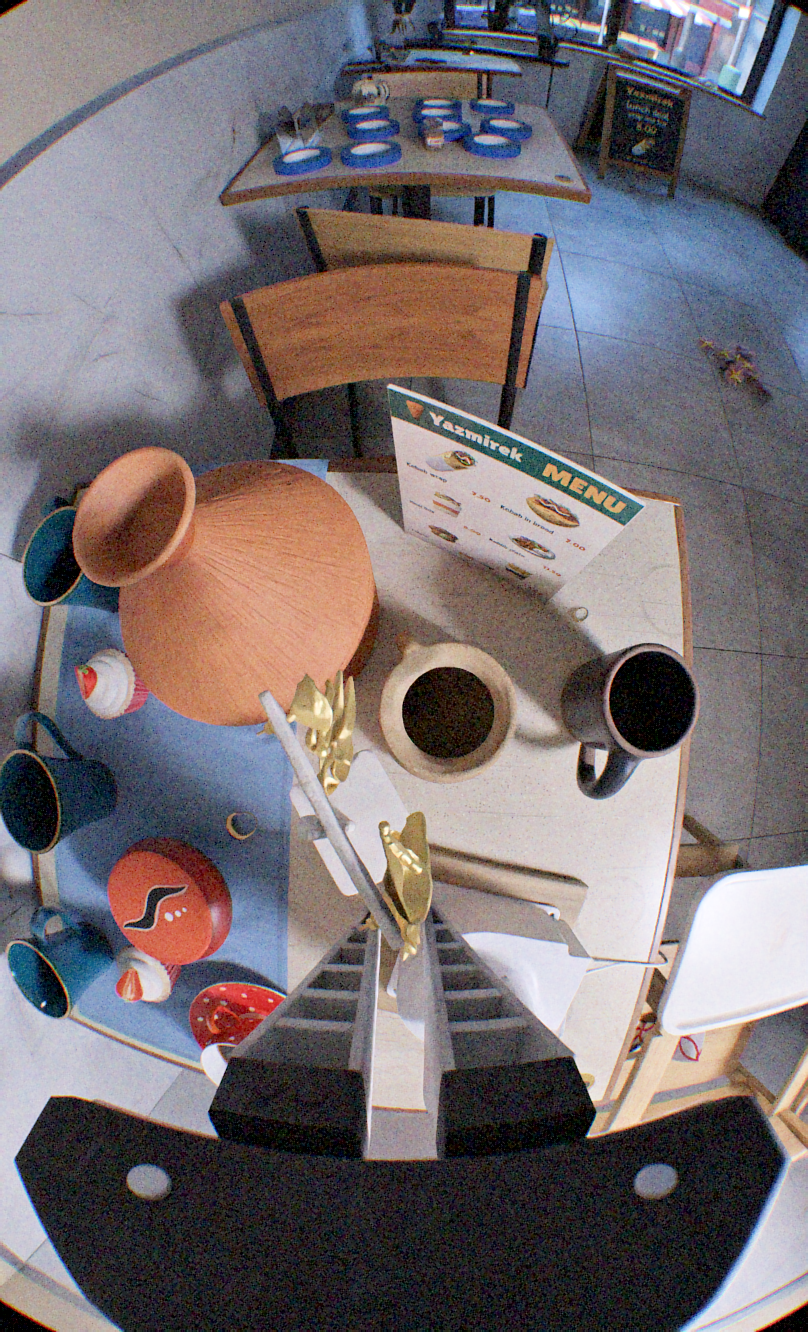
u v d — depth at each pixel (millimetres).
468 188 876
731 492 1186
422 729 395
